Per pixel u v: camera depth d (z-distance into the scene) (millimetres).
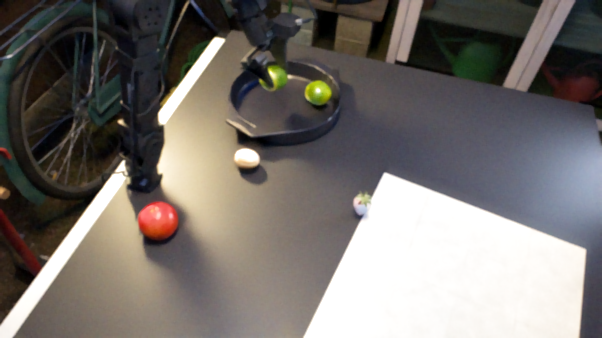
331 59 1291
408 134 1107
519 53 2169
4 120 1456
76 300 794
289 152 1049
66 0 2187
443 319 804
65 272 827
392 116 1146
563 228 946
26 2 1964
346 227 921
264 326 780
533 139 1117
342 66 1272
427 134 1110
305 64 1195
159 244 875
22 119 1509
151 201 940
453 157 1064
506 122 1153
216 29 2738
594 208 985
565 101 1220
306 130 1033
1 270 1714
